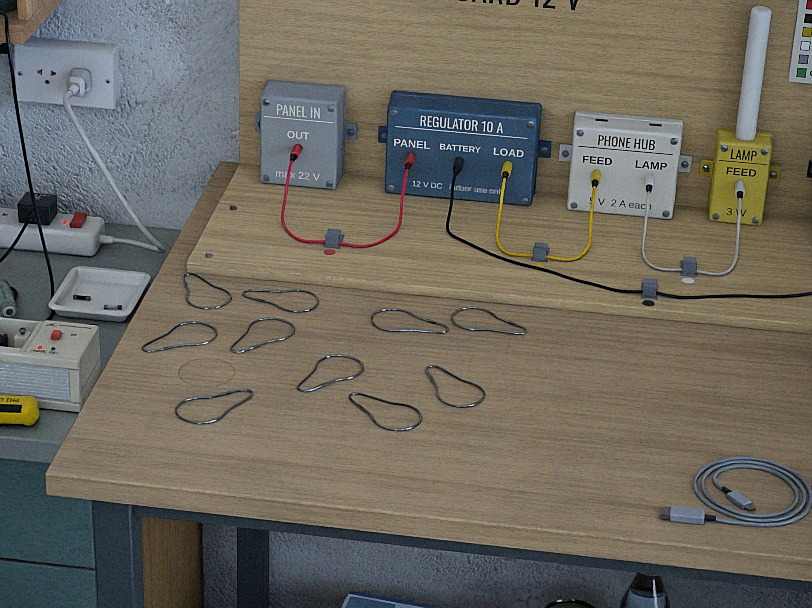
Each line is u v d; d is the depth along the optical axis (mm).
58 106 2335
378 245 2116
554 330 1987
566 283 2053
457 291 2034
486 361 1927
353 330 1973
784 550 1661
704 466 1766
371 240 2126
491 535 1687
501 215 2193
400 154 2206
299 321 1985
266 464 1750
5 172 2388
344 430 1805
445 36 2179
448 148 2194
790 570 1660
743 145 2147
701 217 2207
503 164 2189
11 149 2372
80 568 2067
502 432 1812
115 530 1784
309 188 2238
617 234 2161
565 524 1684
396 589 2601
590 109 2195
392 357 1927
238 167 2282
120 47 2287
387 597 2610
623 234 2161
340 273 2055
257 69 2231
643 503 1717
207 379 1877
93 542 2047
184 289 2037
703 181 2217
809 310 2019
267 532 2520
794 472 1763
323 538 2579
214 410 1828
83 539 2044
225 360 1911
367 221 2167
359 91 2226
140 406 1830
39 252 2317
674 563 1673
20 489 2026
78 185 2382
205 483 1720
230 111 2305
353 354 1930
